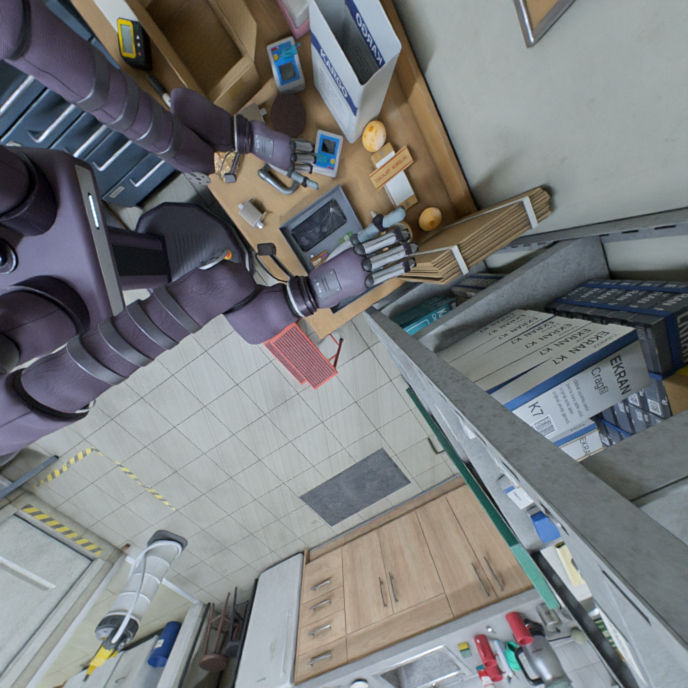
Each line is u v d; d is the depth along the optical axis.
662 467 0.139
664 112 0.283
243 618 2.476
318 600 1.945
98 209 0.579
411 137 0.636
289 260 0.724
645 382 0.292
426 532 1.887
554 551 0.747
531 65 0.368
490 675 1.367
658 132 0.295
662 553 0.114
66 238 0.548
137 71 0.571
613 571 0.118
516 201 0.435
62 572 1.975
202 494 2.116
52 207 0.521
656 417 0.365
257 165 0.642
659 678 0.205
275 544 2.369
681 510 0.135
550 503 0.152
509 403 0.293
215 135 0.454
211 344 1.671
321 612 1.863
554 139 0.398
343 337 1.696
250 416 1.876
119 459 1.955
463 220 0.609
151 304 0.278
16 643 1.645
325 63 0.488
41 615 1.785
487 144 0.512
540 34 0.326
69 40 0.261
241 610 2.702
